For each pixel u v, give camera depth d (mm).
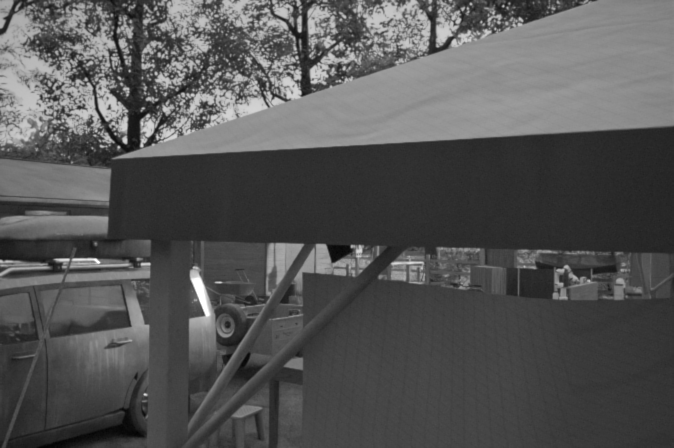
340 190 651
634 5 867
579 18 874
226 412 767
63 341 5821
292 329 8962
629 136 526
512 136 571
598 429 589
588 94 623
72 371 5863
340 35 26488
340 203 650
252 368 9891
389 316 688
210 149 746
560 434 597
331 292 720
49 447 6207
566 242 542
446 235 596
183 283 814
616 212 525
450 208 596
